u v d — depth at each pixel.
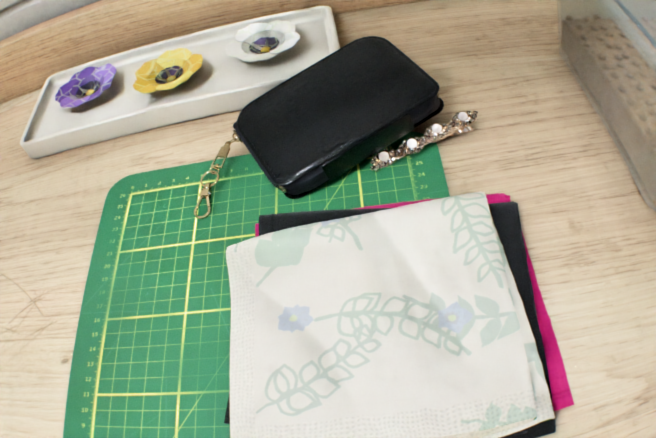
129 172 0.395
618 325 0.258
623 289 0.269
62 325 0.325
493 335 0.251
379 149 0.340
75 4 0.445
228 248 0.317
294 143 0.339
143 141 0.413
